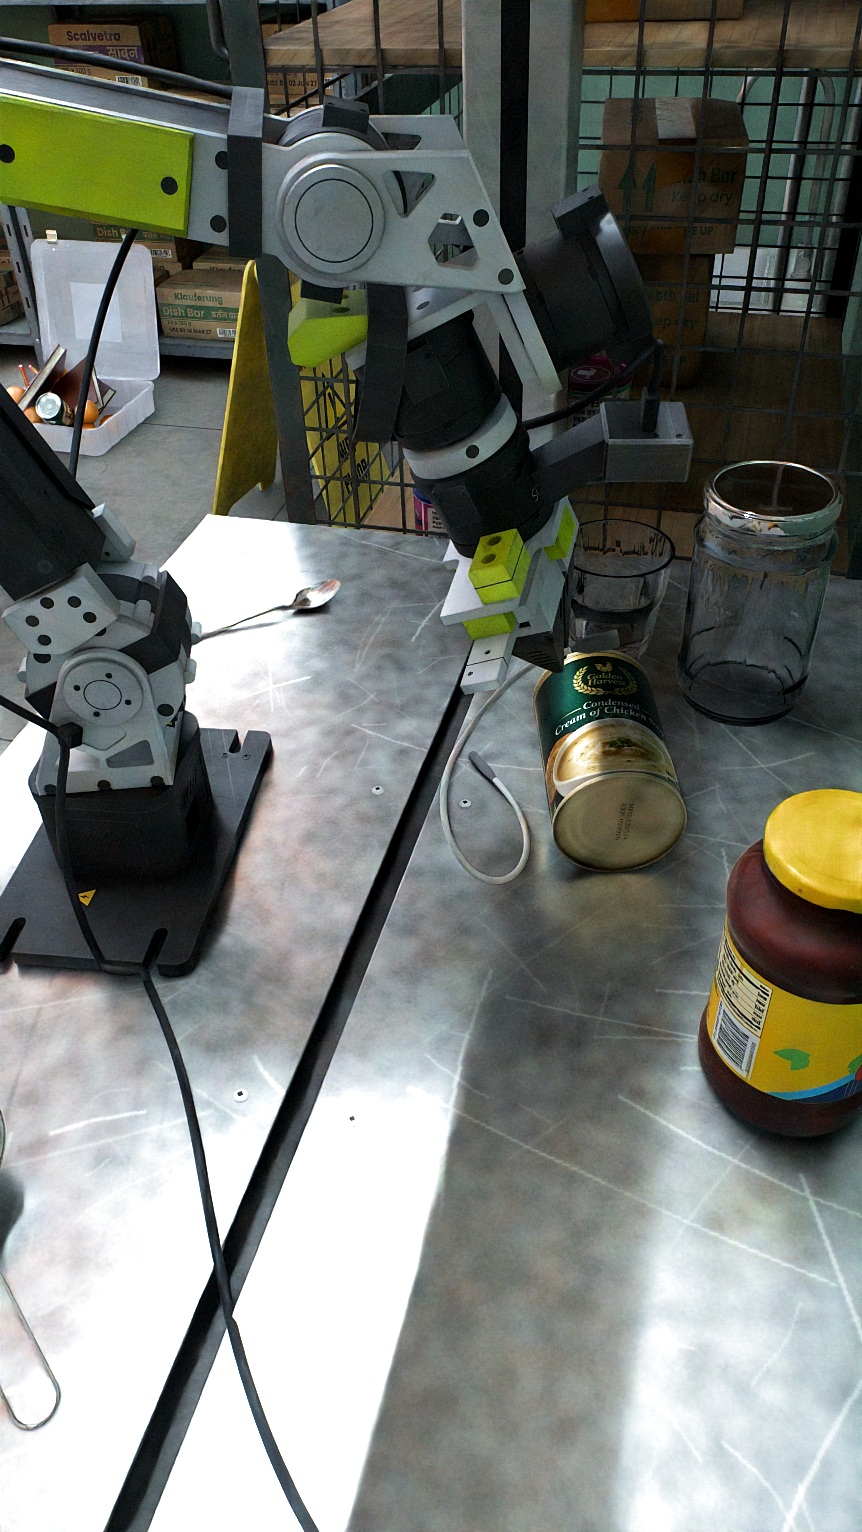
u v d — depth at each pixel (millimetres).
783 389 1631
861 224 857
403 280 476
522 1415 456
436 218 461
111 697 598
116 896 671
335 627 903
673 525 1336
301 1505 430
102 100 458
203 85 489
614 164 1457
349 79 2558
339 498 2486
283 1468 439
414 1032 601
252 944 652
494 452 543
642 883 678
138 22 3044
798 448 1482
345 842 714
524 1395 462
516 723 801
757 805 727
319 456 2415
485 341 825
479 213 461
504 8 690
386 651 875
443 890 679
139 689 596
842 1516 425
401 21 974
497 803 737
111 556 619
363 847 710
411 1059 588
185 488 2826
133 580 611
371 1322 486
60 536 554
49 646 578
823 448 1479
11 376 3447
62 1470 447
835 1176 530
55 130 432
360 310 509
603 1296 491
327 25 971
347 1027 605
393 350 494
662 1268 500
